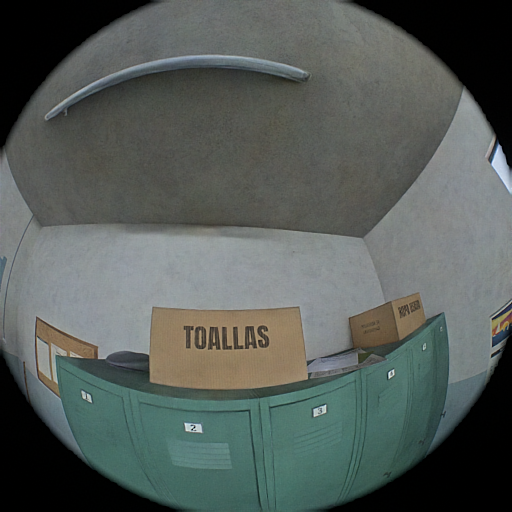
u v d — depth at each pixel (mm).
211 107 499
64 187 584
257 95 469
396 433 162
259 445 202
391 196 929
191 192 885
